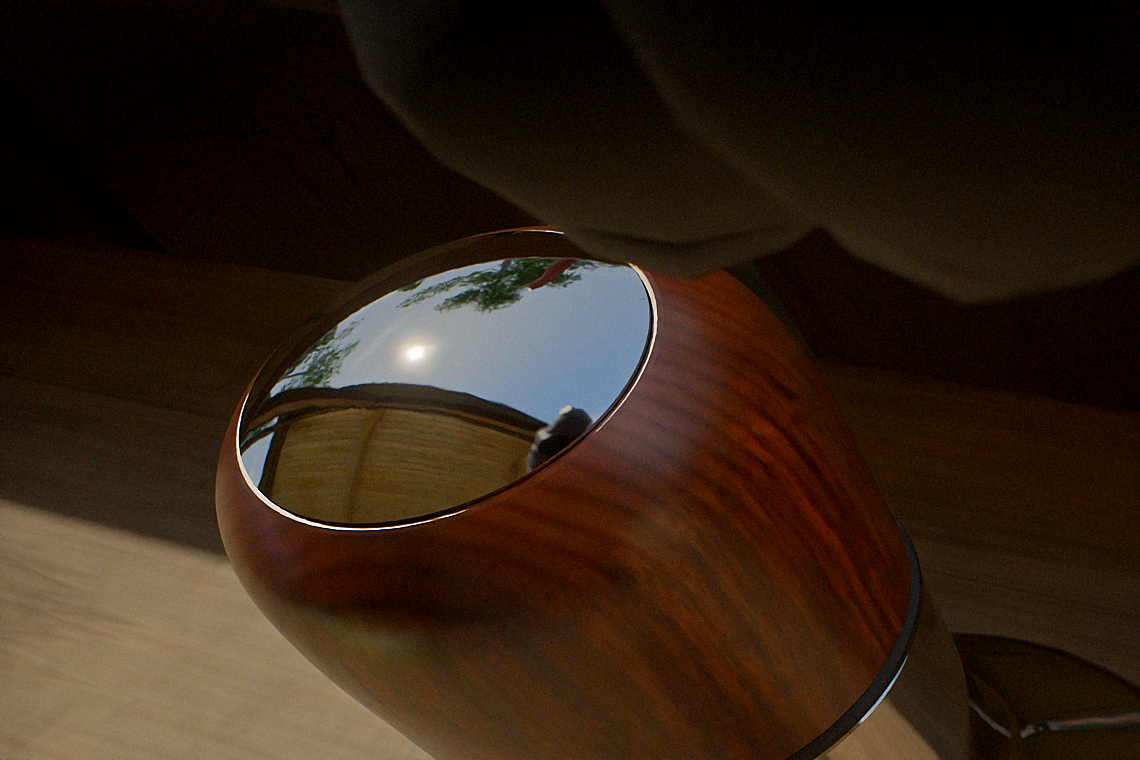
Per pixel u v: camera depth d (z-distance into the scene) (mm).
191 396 301
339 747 257
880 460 253
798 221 57
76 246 331
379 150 364
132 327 314
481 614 141
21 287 329
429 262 151
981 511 244
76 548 292
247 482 148
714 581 143
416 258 153
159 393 304
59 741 274
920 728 166
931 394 256
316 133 368
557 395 140
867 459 254
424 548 140
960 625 237
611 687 146
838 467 150
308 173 381
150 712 271
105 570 288
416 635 143
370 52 51
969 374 343
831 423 150
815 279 339
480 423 140
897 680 161
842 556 151
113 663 278
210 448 294
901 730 164
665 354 142
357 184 377
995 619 236
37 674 282
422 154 359
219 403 298
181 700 270
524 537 139
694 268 57
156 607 281
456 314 144
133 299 318
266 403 149
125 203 424
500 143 51
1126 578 233
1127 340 316
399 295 148
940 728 169
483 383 141
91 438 304
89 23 369
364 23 51
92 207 435
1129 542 235
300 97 360
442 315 145
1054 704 191
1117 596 232
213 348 305
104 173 417
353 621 144
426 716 151
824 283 339
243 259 422
